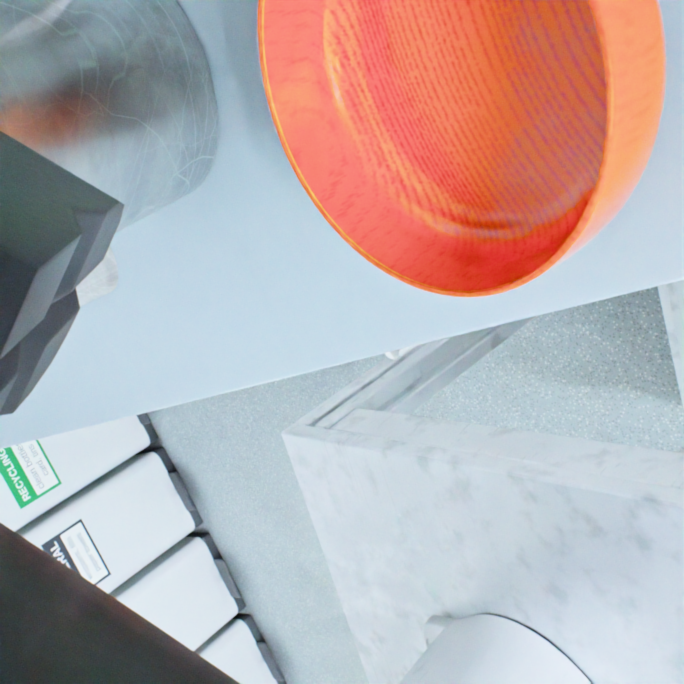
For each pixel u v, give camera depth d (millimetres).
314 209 364
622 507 548
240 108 368
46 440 2474
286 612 2591
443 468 646
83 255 63
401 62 293
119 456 2587
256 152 373
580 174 266
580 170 265
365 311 369
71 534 2472
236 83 364
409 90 295
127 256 481
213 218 414
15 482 2410
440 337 346
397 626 777
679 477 546
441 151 297
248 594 2710
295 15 291
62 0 336
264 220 389
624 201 247
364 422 745
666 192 259
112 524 2541
